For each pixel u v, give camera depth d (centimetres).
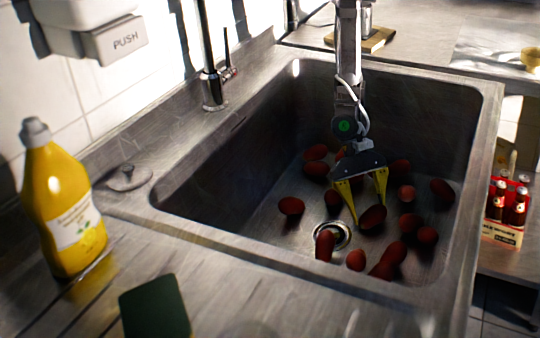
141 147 84.0
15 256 62.8
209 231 67.2
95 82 73.9
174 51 90.2
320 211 109.2
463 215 70.6
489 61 117.7
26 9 61.5
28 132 53.1
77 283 60.0
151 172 77.7
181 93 92.1
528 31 135.8
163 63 87.9
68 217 57.8
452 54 121.1
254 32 116.7
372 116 119.5
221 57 104.5
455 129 112.8
